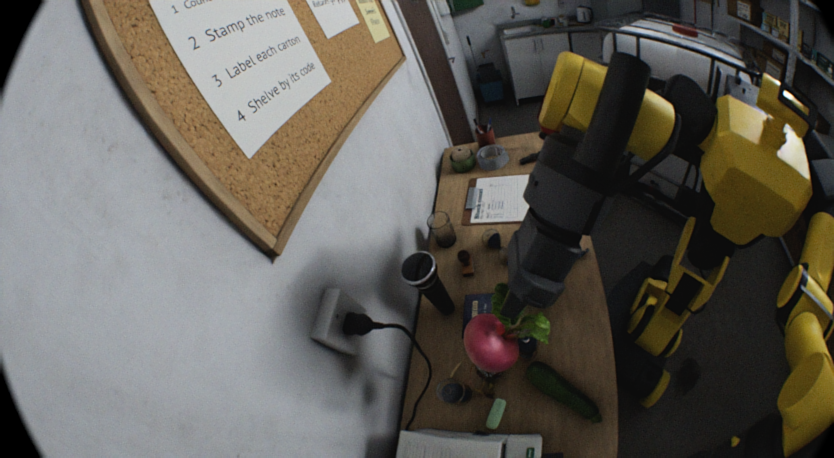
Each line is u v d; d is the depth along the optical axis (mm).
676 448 549
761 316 601
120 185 117
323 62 392
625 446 711
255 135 265
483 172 948
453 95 1666
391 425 487
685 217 1169
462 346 580
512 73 2548
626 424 783
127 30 73
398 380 554
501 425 432
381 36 627
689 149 916
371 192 557
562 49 2180
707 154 287
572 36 2040
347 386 390
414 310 692
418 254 523
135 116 123
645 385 738
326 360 359
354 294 458
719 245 373
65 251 57
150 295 142
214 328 204
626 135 144
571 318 524
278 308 296
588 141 162
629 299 1039
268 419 232
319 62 380
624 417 812
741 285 798
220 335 209
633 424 765
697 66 619
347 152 484
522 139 1001
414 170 811
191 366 165
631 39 866
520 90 2695
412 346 650
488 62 2974
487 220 792
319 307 369
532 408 433
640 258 1281
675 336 525
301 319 331
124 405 77
